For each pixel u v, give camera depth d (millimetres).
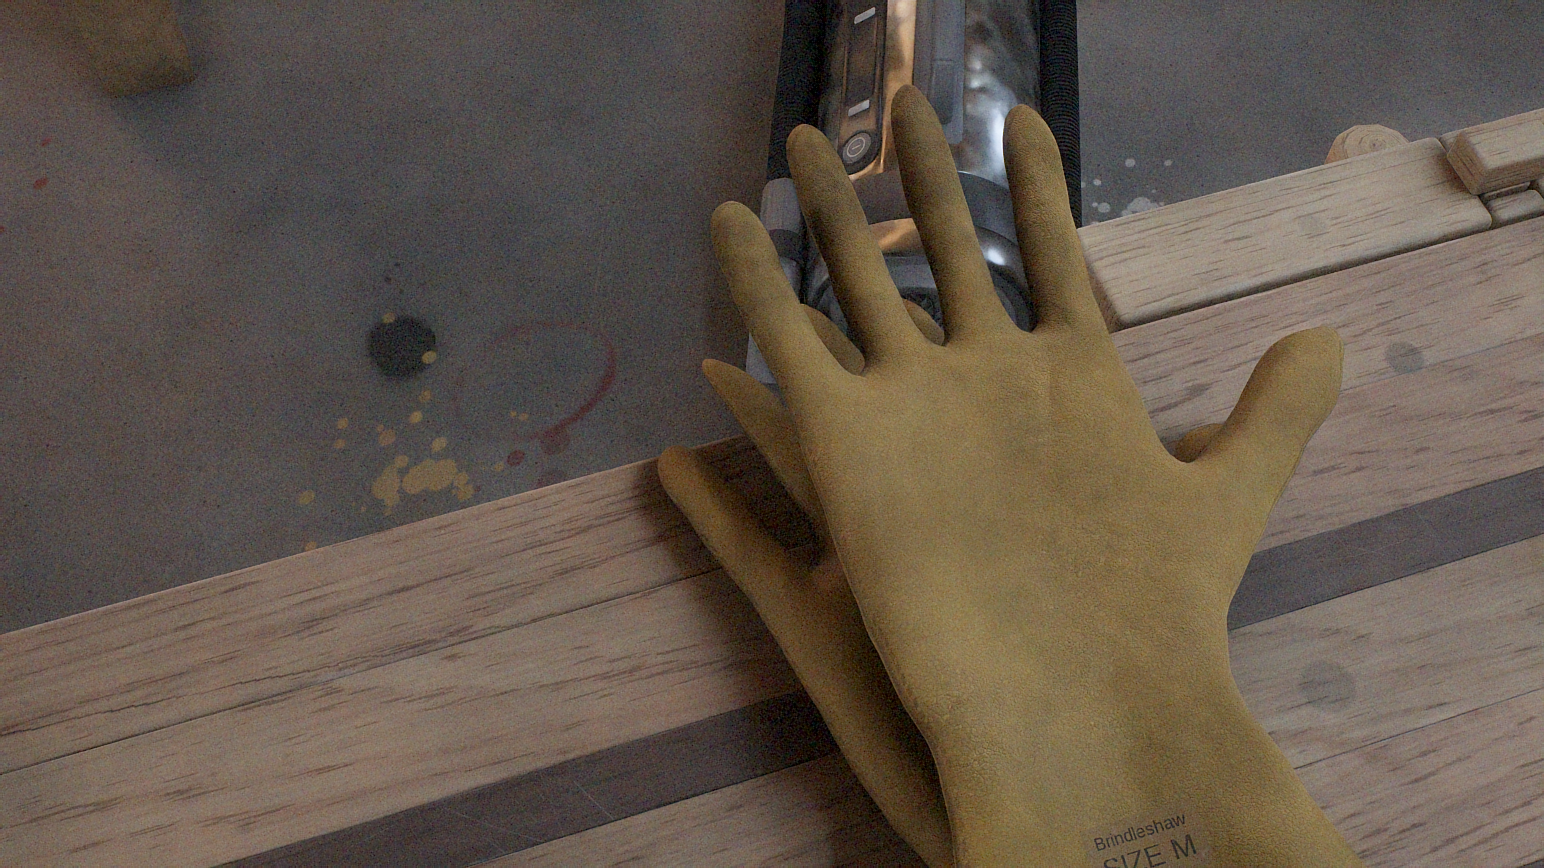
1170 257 519
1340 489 476
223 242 1639
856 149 1398
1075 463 419
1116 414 424
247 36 1780
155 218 1653
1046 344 436
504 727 435
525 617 452
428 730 435
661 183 1686
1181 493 414
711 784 428
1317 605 457
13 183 1672
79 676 441
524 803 425
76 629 448
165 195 1668
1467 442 485
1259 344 502
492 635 449
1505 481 478
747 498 472
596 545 463
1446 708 442
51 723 434
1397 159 541
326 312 1597
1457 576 462
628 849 419
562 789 427
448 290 1613
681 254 1640
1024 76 1463
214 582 455
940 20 1357
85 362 1564
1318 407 431
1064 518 413
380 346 1577
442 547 462
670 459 461
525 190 1678
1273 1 1831
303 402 1545
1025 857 370
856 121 1417
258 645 446
